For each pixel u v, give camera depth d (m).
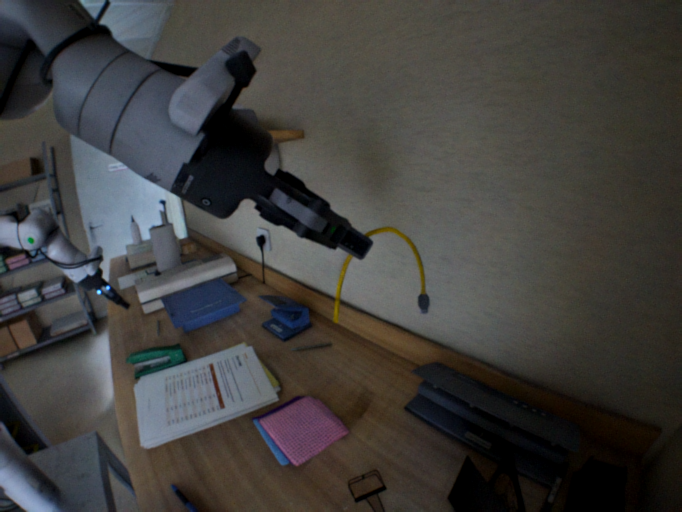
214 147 0.153
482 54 0.361
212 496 0.326
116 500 0.803
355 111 0.587
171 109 0.108
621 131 0.253
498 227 0.438
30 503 0.239
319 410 0.484
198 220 1.757
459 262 0.512
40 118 1.626
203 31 1.076
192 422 0.462
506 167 0.399
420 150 0.505
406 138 0.519
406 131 0.514
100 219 2.096
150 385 0.548
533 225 0.392
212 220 1.516
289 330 0.765
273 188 0.180
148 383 0.554
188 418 0.471
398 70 0.480
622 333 0.309
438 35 0.398
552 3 0.248
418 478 0.358
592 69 0.252
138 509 0.798
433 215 0.526
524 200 0.392
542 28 0.278
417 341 0.604
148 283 0.897
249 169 0.168
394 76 0.490
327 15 0.549
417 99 0.474
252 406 0.515
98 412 1.308
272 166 0.813
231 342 0.736
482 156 0.423
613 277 0.311
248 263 1.188
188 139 0.144
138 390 0.529
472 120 0.415
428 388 0.491
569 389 0.390
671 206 0.224
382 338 0.687
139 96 0.124
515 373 0.471
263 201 0.178
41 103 0.119
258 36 0.765
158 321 0.825
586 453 0.315
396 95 0.502
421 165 0.513
